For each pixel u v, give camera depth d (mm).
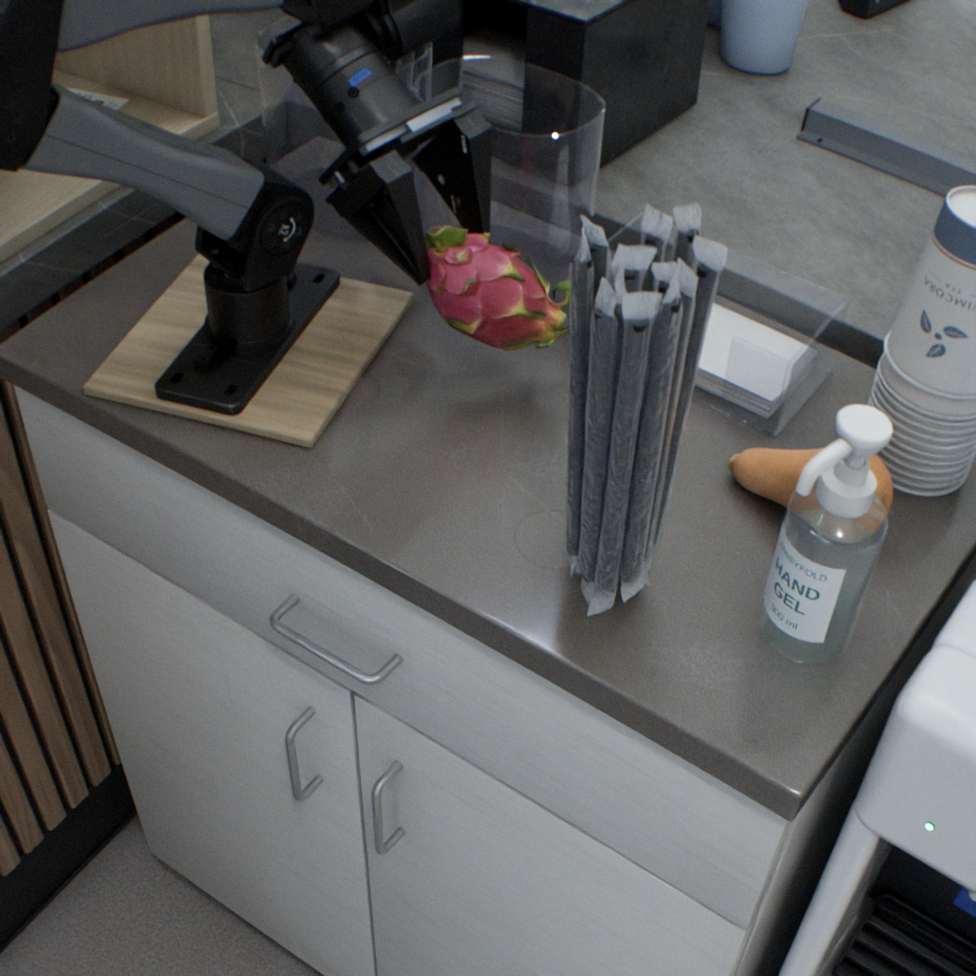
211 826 1558
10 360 1082
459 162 962
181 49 1194
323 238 1177
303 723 1201
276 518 1008
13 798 1636
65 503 1223
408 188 920
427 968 1461
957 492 1027
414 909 1374
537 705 994
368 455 1021
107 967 1784
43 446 1172
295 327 1074
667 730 904
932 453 986
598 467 839
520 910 1236
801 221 1205
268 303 1028
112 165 843
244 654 1215
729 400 1063
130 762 1578
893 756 862
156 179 875
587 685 923
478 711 1048
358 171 925
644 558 921
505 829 1150
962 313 886
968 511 1016
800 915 1330
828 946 1076
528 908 1224
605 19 1088
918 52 1436
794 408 1069
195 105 1242
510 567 964
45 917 1820
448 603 954
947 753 828
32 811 1686
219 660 1253
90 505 1196
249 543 1077
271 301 1029
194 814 1565
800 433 1053
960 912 1118
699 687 912
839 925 1050
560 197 1208
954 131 1330
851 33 1451
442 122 928
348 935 1533
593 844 1082
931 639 1090
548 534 982
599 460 834
